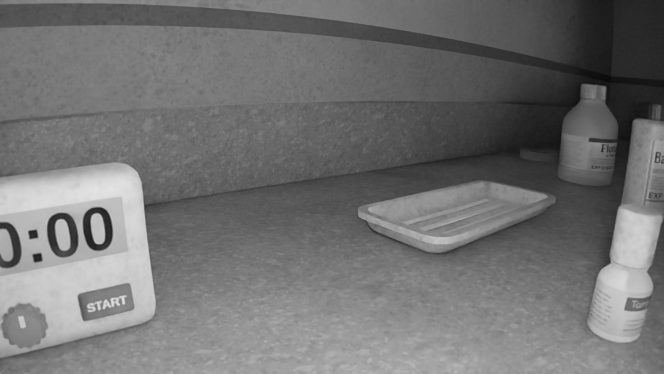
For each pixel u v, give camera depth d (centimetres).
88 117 30.1
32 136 27.7
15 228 12.8
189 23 35.2
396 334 17.1
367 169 49.4
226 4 36.9
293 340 16.6
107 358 14.5
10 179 13.2
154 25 33.3
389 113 49.7
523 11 68.1
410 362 15.2
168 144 34.6
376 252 25.8
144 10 32.5
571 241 27.4
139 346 15.5
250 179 40.2
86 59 30.5
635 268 14.9
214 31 36.8
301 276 22.4
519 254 25.3
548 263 23.9
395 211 31.3
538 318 17.9
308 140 43.5
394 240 27.8
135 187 15.5
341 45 45.8
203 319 17.8
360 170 48.7
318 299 20.0
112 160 31.9
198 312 18.4
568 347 15.5
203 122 36.2
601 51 95.8
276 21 40.4
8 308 12.7
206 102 37.8
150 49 33.6
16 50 27.0
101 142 31.1
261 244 26.8
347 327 17.6
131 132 32.5
